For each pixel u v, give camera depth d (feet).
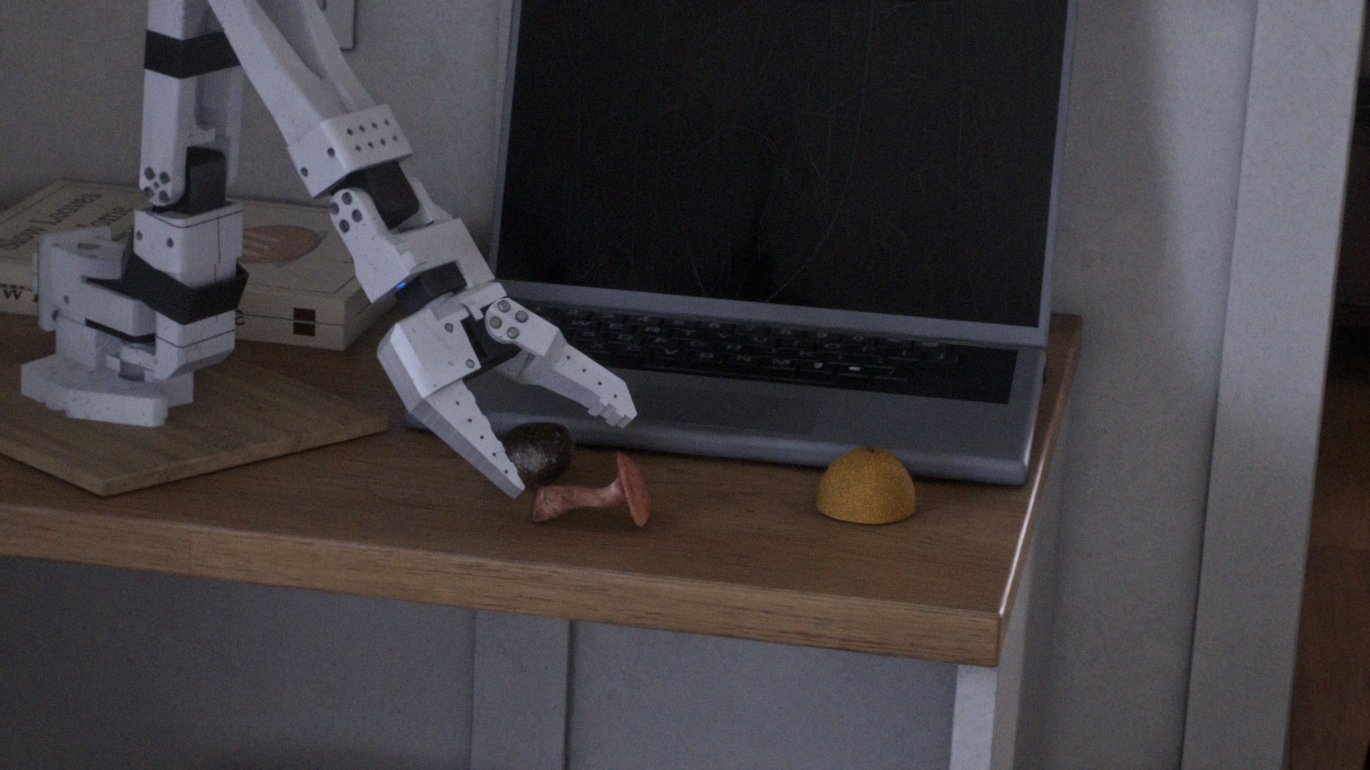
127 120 7.470
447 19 7.294
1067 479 7.334
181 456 5.935
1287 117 7.027
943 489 6.098
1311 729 11.861
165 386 6.171
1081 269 7.211
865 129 6.830
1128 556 7.357
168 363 6.055
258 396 6.278
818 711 7.564
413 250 5.730
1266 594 7.296
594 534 5.775
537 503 5.809
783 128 6.848
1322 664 12.449
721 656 7.568
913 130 6.820
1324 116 7.014
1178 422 7.262
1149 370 7.243
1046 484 6.581
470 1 7.276
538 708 7.637
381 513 5.815
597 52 6.892
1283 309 7.131
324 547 5.687
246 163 7.451
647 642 7.588
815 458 6.139
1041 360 6.711
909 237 6.814
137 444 5.983
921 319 6.807
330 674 7.732
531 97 6.904
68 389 6.091
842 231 6.828
